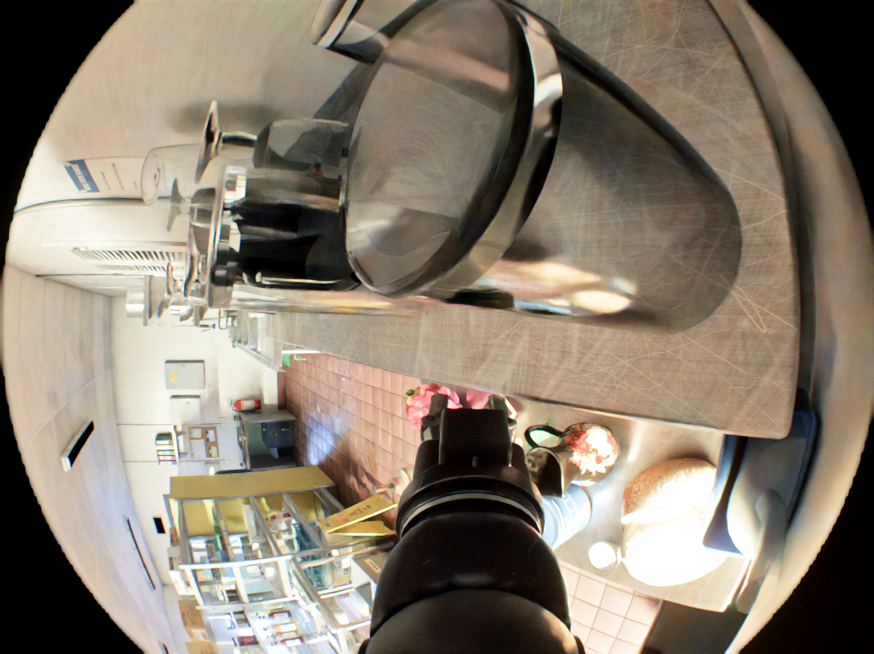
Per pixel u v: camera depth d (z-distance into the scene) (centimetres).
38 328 133.5
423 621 8.7
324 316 40.3
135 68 20.6
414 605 10.0
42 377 136.7
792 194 42.2
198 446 458.9
